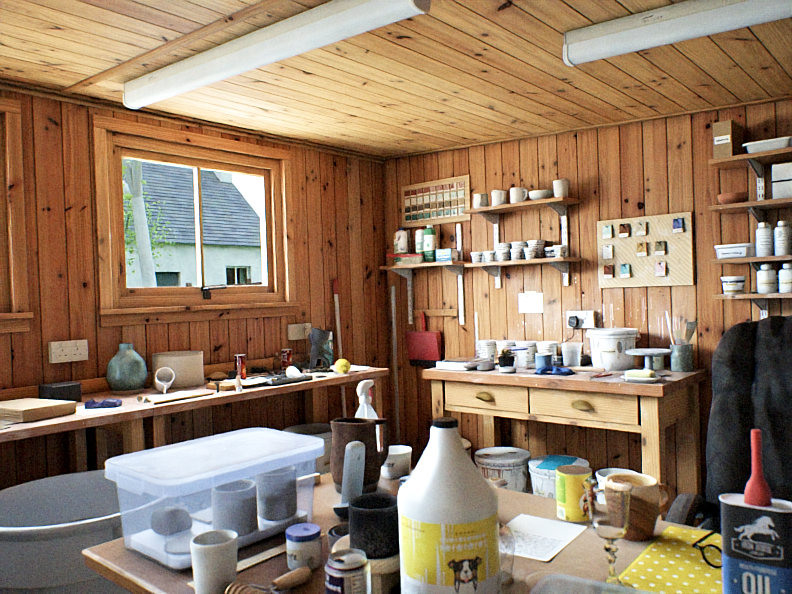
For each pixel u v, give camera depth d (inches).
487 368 124.78
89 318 109.95
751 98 107.59
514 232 142.05
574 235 132.74
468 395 124.49
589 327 129.77
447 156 153.46
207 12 73.24
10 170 100.73
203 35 79.09
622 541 48.92
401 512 38.83
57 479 79.61
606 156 127.75
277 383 111.05
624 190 125.58
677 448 120.46
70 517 80.25
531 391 115.65
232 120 125.86
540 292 138.28
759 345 72.55
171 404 94.62
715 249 115.07
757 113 110.03
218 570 41.07
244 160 135.44
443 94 106.41
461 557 36.81
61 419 85.06
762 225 103.50
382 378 165.40
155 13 73.62
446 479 37.40
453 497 36.91
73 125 108.53
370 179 163.37
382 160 166.49
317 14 71.26
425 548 37.22
